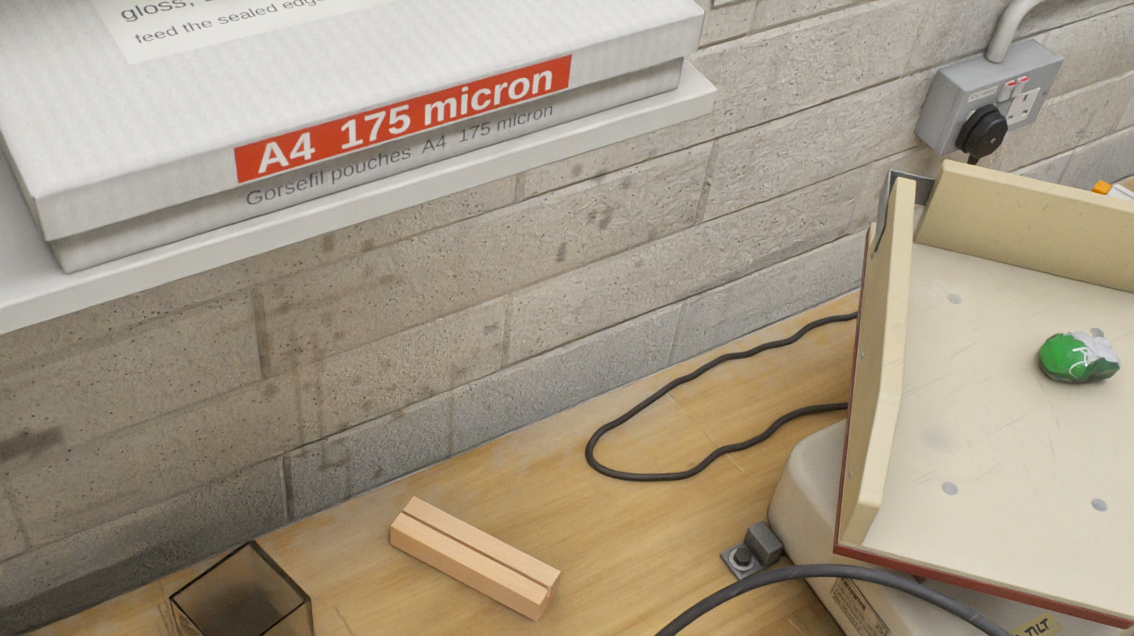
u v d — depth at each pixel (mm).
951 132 1266
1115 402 976
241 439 1064
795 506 1061
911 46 1203
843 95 1201
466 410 1219
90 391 931
